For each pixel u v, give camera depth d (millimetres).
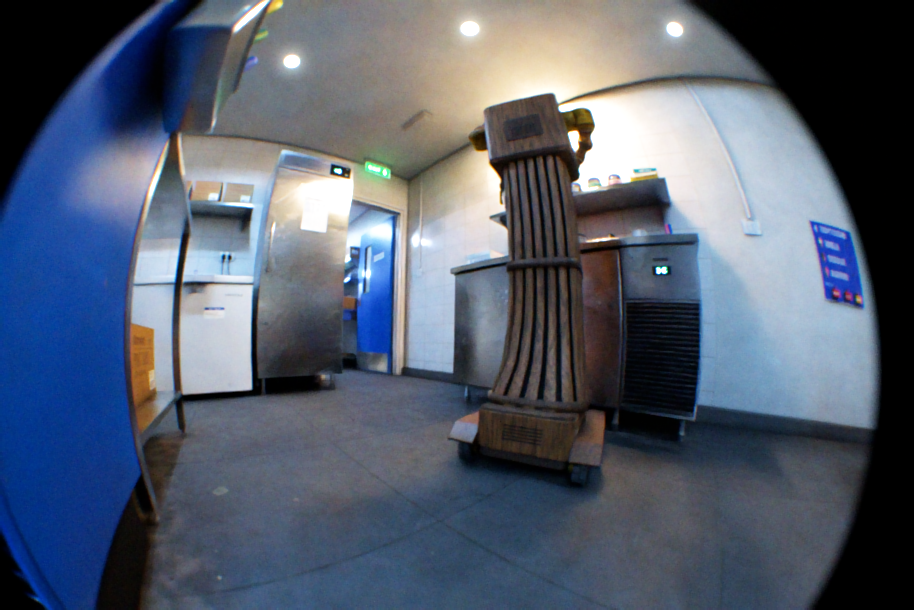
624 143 1220
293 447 941
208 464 697
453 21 791
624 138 1204
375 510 592
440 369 2932
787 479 302
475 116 1892
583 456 638
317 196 1875
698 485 522
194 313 1456
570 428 666
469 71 1310
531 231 827
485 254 1704
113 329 251
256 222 2154
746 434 774
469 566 412
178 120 195
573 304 775
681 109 730
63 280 99
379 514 577
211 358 1569
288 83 1268
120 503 206
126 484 245
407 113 1889
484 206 2326
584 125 695
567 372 762
